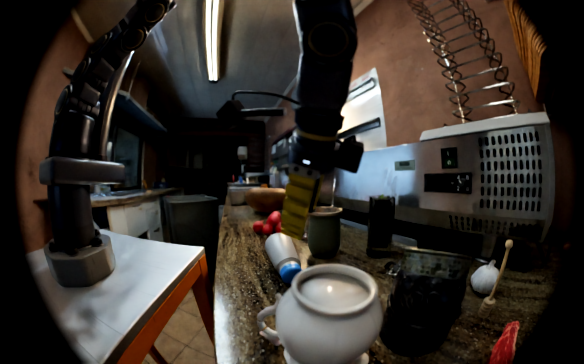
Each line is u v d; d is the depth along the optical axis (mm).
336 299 98
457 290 82
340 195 611
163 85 1707
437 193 282
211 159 5171
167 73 1480
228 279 261
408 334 92
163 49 1059
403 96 709
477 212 193
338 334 72
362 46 917
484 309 76
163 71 1413
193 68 1539
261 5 849
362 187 506
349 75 110
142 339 75
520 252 126
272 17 994
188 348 554
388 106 810
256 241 470
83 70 73
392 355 92
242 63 1627
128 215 1078
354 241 458
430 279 101
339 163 149
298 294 95
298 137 148
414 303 101
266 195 806
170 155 3452
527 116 82
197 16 814
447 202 258
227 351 108
